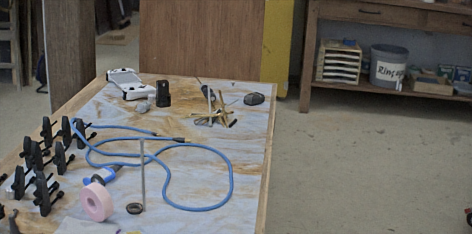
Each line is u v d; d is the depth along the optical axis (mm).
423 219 2072
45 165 994
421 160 2643
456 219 2065
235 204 911
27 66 3485
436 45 3574
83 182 934
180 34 1776
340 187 2342
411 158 2665
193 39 1776
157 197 920
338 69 3354
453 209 2148
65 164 983
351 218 2084
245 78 1798
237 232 826
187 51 1793
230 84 1577
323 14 2988
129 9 6058
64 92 1614
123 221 837
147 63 1828
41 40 3533
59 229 780
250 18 1724
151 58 1820
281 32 3245
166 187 957
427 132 3033
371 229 2003
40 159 969
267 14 3211
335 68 3246
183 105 1383
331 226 2024
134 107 1352
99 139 1146
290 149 2726
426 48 3596
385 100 3585
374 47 3354
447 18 2875
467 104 3605
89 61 1636
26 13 3367
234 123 1264
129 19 5601
